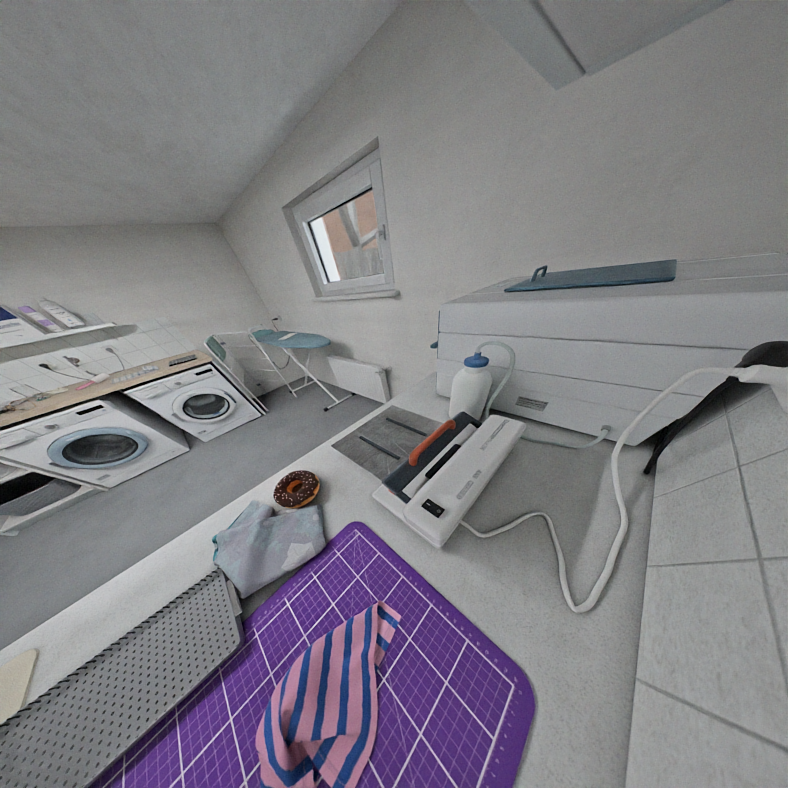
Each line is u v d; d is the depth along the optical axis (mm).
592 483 386
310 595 311
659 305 279
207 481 1581
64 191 1004
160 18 472
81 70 541
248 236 1614
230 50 558
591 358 366
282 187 1116
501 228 692
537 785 180
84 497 1619
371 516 399
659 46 389
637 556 292
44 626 333
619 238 561
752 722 139
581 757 186
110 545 1259
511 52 480
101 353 1677
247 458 1731
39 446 1323
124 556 1187
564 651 235
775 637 152
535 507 367
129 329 1718
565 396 439
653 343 307
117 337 1694
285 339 1888
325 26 545
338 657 254
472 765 190
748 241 459
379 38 583
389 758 198
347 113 737
